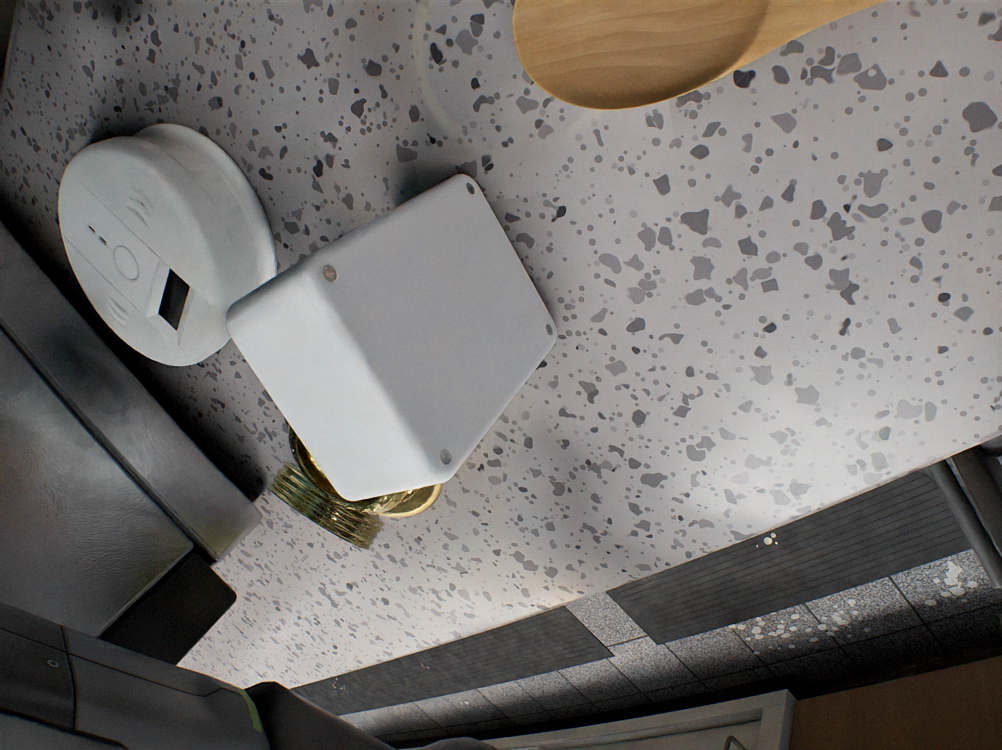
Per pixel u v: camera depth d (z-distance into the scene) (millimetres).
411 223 174
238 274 245
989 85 136
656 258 196
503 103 191
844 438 198
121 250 248
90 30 244
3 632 157
